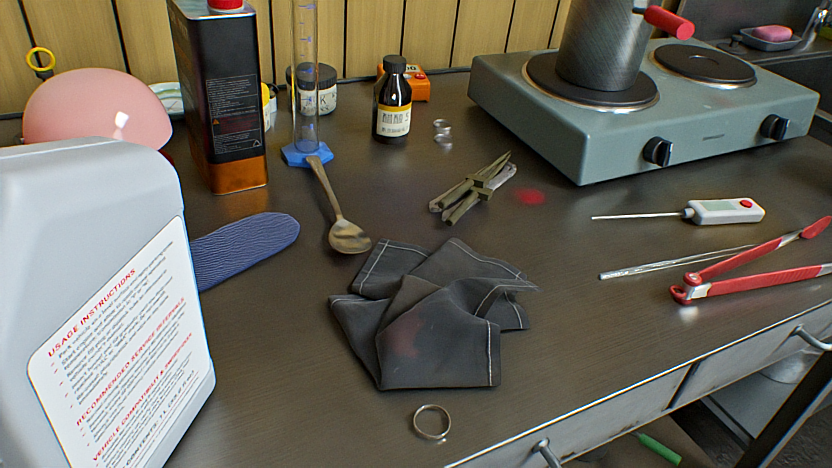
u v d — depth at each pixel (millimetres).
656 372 485
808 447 1452
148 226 299
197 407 402
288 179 667
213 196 626
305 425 413
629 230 650
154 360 335
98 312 276
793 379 1351
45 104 507
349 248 568
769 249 622
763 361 655
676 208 698
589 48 725
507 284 503
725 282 555
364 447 404
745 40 1227
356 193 657
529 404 447
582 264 593
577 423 504
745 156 829
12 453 256
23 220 224
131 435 329
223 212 605
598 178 704
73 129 503
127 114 524
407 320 453
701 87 825
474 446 413
